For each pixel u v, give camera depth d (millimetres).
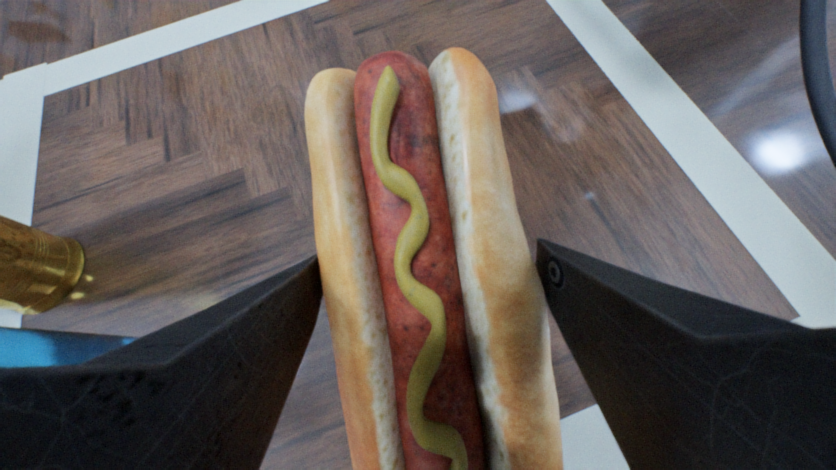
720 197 215
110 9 335
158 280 225
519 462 84
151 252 233
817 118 106
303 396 192
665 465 58
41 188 261
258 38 303
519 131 246
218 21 316
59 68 309
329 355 199
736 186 217
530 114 250
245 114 272
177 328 66
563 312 88
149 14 328
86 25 329
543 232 216
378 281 94
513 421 84
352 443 97
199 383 60
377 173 82
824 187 213
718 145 229
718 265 200
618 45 267
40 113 290
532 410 86
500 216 86
